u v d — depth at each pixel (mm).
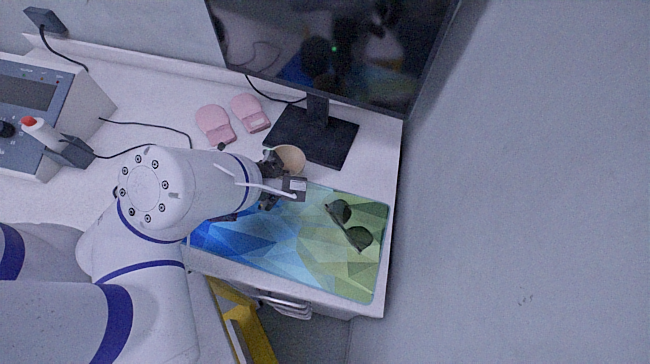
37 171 616
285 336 1178
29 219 592
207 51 798
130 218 297
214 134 719
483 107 338
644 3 157
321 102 671
